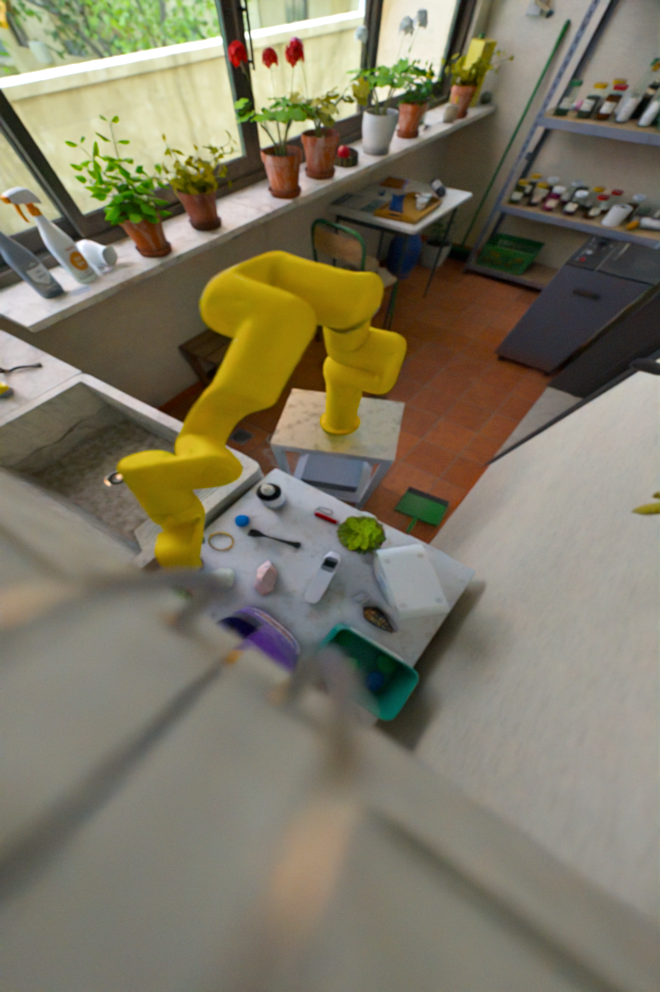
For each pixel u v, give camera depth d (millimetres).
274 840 74
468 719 448
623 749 273
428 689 587
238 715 115
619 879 219
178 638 147
